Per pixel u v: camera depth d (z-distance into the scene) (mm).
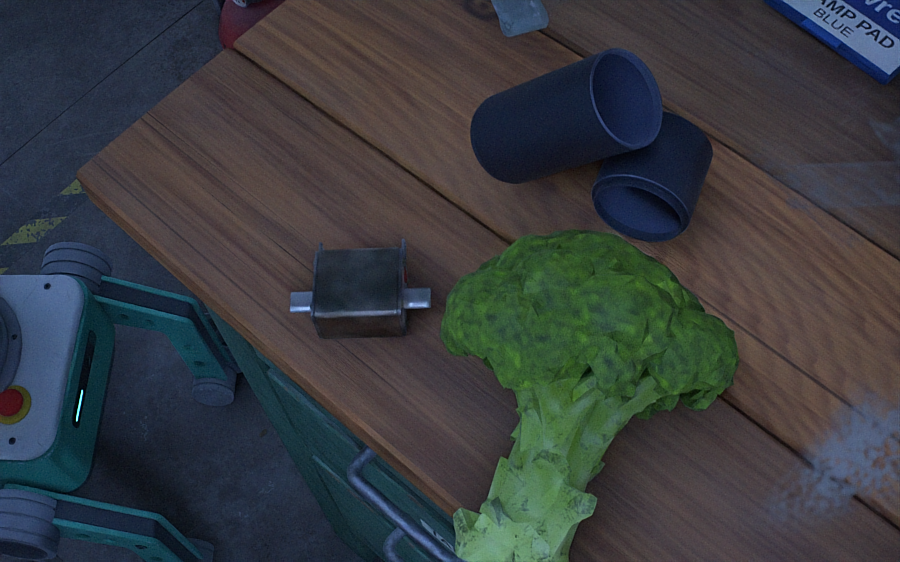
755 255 637
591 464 530
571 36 732
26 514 1168
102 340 1285
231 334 891
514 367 492
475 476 585
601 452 533
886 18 701
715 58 713
